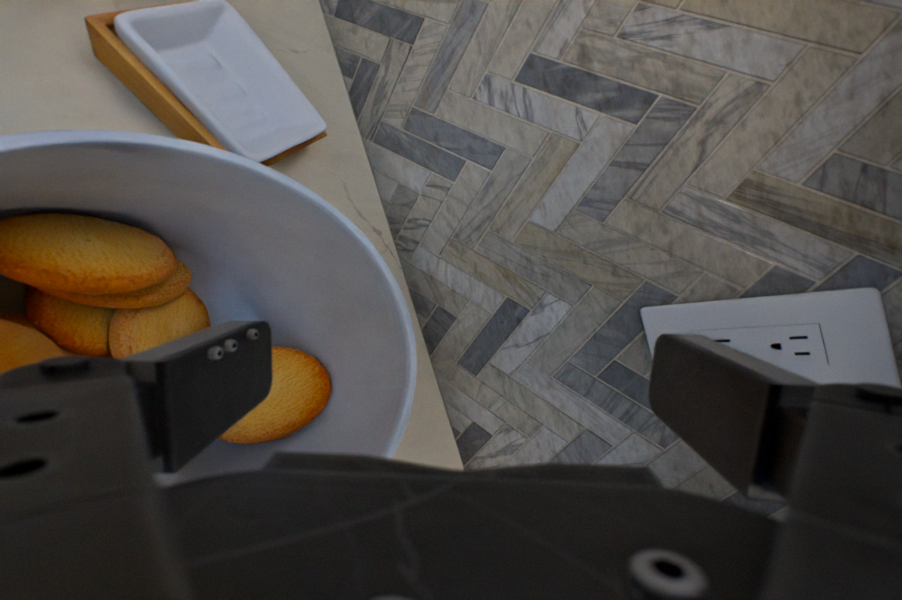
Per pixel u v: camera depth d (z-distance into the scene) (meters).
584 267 0.359
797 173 0.273
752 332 0.301
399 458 0.420
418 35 0.392
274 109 0.349
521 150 0.364
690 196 0.307
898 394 0.054
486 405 0.445
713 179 0.298
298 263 0.264
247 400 0.094
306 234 0.240
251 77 0.336
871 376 0.273
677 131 0.303
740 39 0.273
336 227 0.227
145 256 0.220
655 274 0.331
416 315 0.468
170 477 0.271
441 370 0.466
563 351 0.386
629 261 0.339
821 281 0.280
